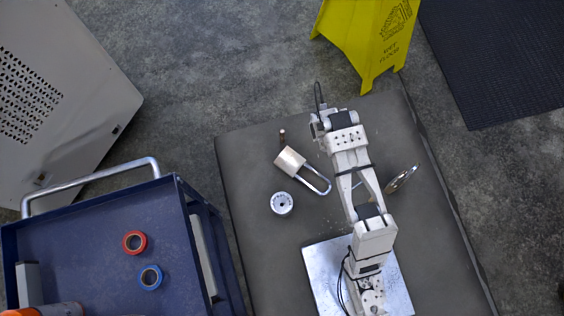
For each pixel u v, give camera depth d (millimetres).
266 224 703
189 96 1644
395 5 1235
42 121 1101
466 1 1785
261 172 736
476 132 1580
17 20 873
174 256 819
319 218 708
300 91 1647
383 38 1355
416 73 1672
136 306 786
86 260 817
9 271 777
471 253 1422
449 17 1755
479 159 1542
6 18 845
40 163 1172
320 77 1668
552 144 1560
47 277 806
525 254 1418
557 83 1644
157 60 1704
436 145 1562
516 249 1425
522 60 1683
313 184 726
